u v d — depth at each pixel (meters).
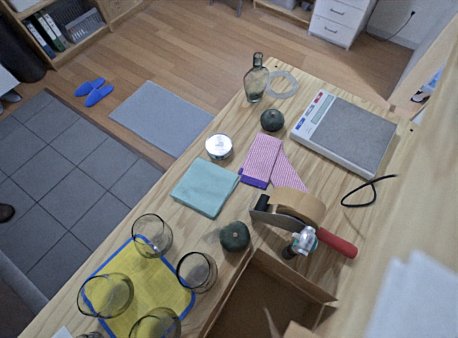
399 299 0.118
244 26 2.315
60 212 1.511
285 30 2.288
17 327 1.096
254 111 0.792
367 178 0.674
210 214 0.630
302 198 0.502
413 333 0.112
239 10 2.336
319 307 0.473
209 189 0.661
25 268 1.368
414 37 2.097
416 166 0.156
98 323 0.532
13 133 1.774
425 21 1.974
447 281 0.121
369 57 2.124
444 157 0.158
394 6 2.019
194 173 0.681
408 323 0.113
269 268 0.493
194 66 2.077
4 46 1.714
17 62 1.826
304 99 0.814
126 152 1.702
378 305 0.120
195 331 0.526
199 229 0.623
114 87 1.972
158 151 1.705
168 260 0.590
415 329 0.112
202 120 1.812
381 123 0.727
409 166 0.158
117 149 1.713
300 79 0.855
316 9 2.036
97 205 1.531
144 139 1.737
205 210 0.634
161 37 2.245
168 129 1.781
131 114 1.842
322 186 0.675
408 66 1.952
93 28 2.131
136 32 2.277
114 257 0.589
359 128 0.719
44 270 1.363
